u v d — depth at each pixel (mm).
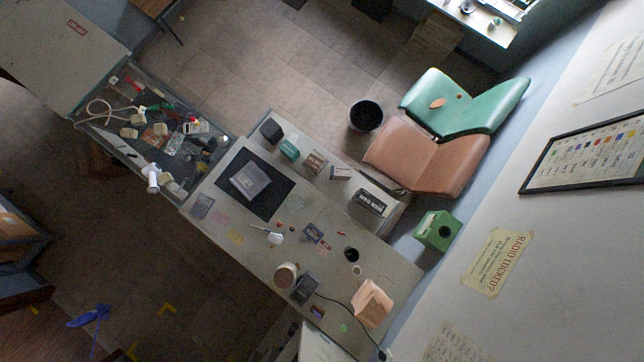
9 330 2192
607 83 1079
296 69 2626
